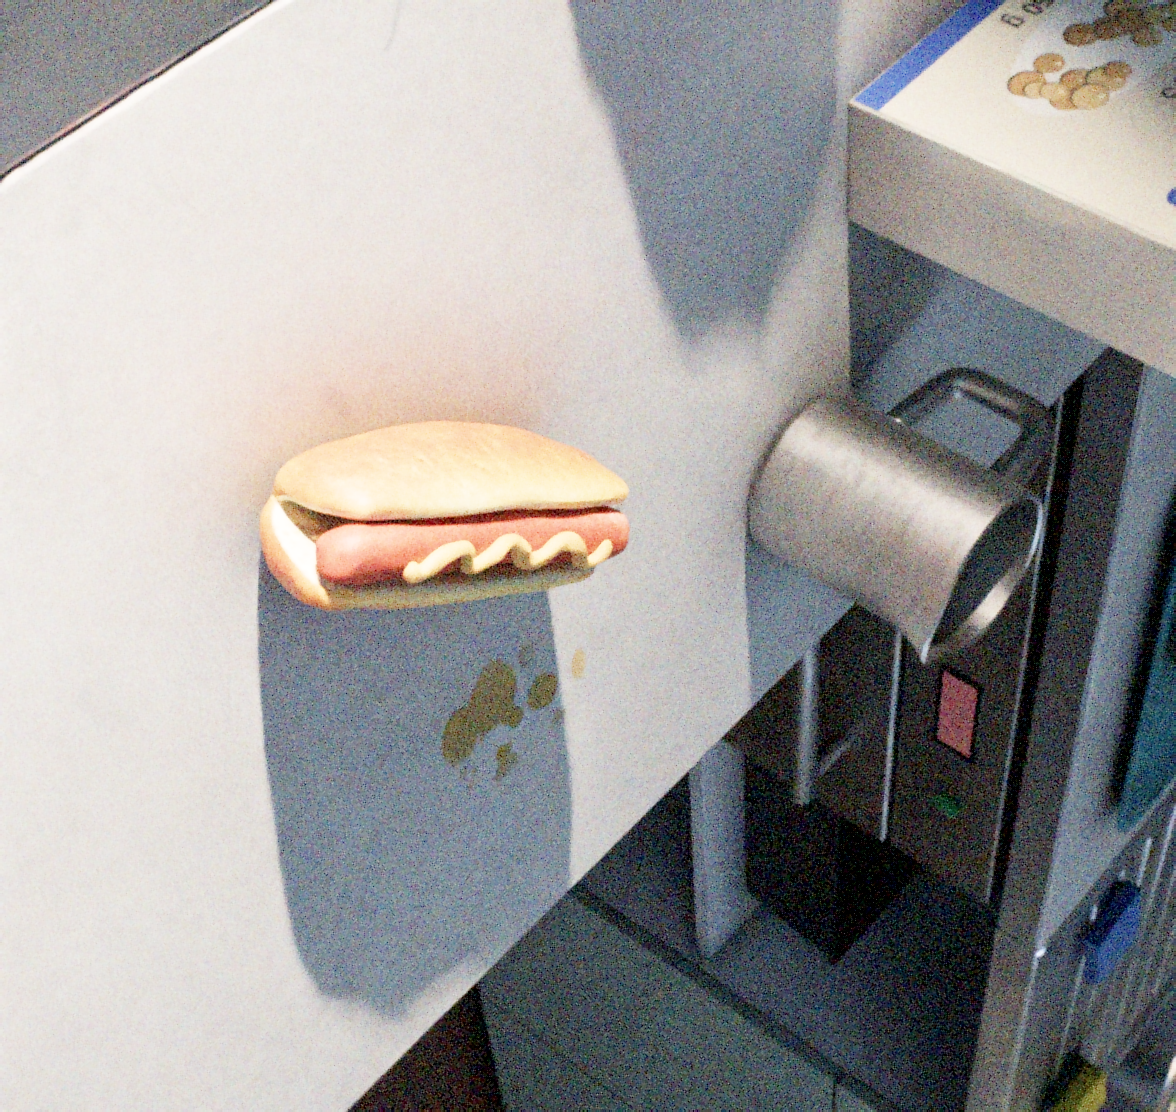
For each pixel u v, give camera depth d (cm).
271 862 73.0
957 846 171.6
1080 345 110.8
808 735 164.7
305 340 60.9
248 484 62.0
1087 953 187.7
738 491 87.4
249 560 63.8
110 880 66.0
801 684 159.8
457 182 62.9
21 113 48.6
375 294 62.4
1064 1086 208.6
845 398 88.7
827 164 80.0
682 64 69.1
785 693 174.6
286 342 60.3
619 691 87.7
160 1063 73.5
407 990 85.8
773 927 239.0
